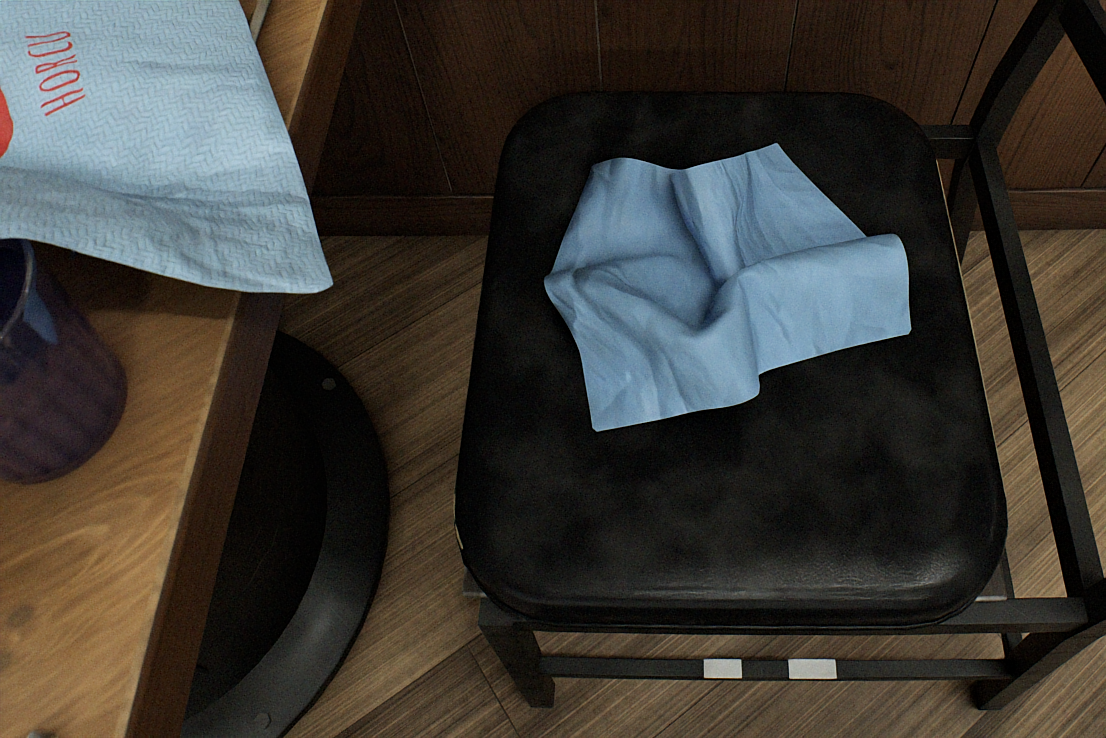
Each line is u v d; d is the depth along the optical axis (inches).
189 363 13.69
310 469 37.64
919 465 23.05
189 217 13.70
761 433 23.72
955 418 23.80
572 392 24.48
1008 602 22.82
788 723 34.89
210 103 15.44
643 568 21.72
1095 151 43.54
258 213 14.43
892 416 23.87
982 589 22.58
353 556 38.22
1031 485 40.32
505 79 39.78
